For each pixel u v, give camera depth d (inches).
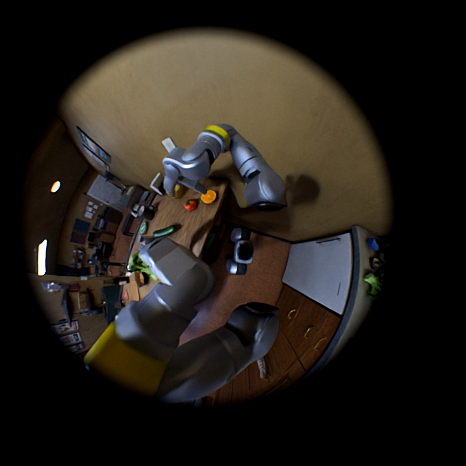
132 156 17.07
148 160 18.06
